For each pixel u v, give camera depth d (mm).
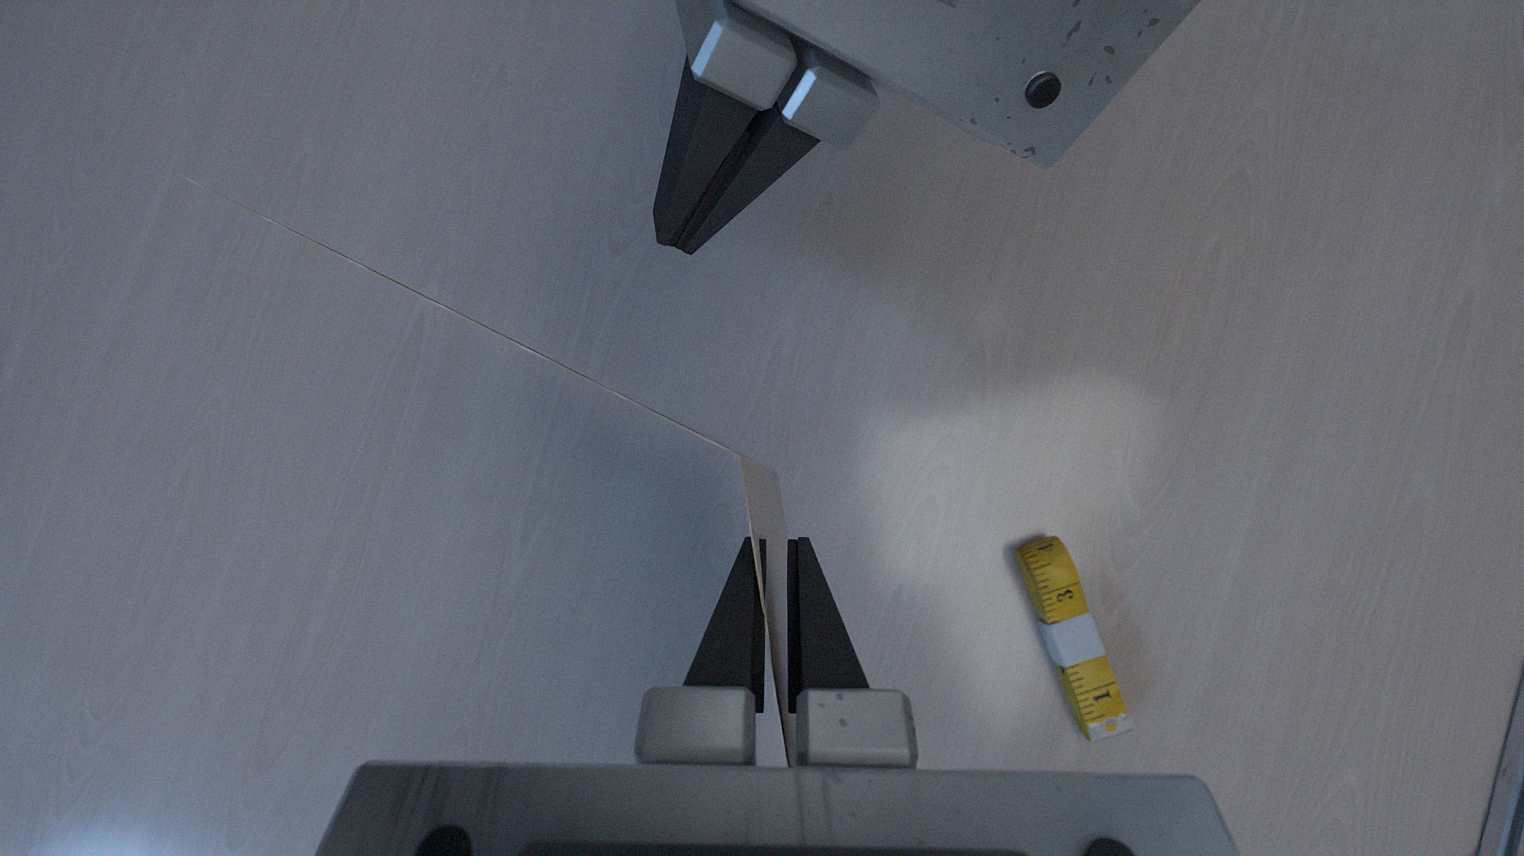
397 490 429
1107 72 138
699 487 416
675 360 423
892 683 399
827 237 422
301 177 450
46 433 449
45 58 470
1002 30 129
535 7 447
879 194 422
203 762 425
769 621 145
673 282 427
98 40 468
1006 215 415
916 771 96
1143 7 130
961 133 421
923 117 424
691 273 426
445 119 446
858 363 415
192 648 431
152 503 440
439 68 449
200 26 463
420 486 428
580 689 412
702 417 419
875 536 406
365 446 433
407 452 431
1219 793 382
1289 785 380
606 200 434
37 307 456
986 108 139
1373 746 379
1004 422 406
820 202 424
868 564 405
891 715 110
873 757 106
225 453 439
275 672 426
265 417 439
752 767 97
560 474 423
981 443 406
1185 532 394
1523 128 398
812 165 426
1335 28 410
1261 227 404
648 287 428
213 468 439
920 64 131
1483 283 393
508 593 419
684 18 144
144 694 431
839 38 125
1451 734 376
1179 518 395
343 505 431
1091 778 94
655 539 415
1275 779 381
